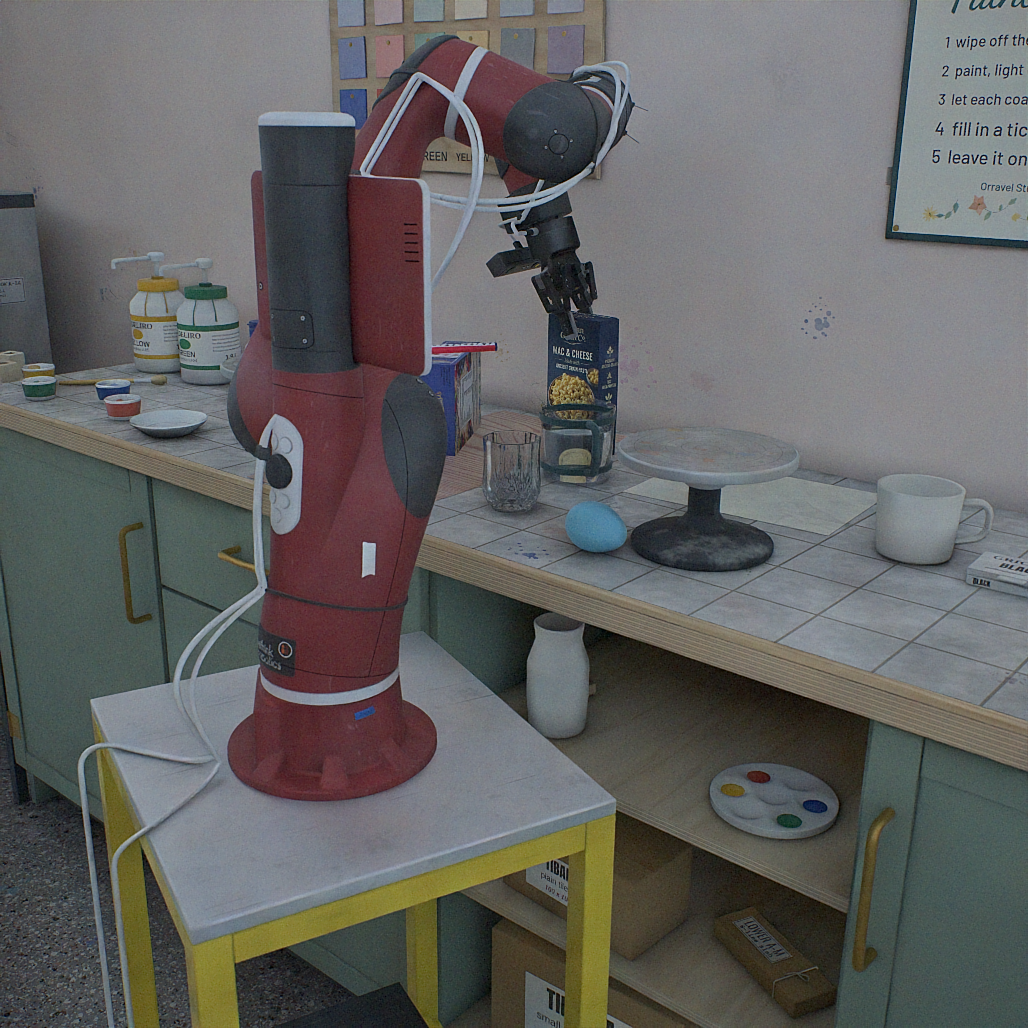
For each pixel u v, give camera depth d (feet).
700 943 4.939
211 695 4.231
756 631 3.835
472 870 3.411
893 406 5.326
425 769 3.761
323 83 7.226
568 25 5.913
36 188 9.701
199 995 3.069
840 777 4.722
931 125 4.899
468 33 6.335
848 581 4.270
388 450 3.524
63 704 7.332
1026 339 4.882
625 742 4.971
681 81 5.637
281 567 3.545
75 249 9.529
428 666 4.478
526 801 3.590
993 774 3.399
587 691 4.996
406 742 3.857
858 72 5.076
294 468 3.450
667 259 5.920
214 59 7.844
